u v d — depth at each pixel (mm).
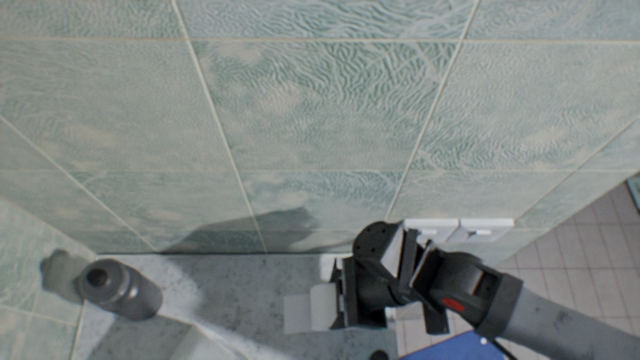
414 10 282
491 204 586
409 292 532
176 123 400
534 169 492
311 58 323
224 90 357
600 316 1620
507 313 435
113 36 301
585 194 558
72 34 299
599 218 1804
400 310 1402
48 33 298
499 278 458
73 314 714
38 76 339
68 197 553
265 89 356
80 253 735
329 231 683
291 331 725
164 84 349
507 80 348
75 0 273
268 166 480
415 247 493
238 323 732
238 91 358
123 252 778
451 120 400
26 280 598
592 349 405
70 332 705
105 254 789
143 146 438
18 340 582
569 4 279
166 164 473
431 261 507
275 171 491
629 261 1720
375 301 566
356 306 569
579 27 297
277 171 491
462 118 397
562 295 1654
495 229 648
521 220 644
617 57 325
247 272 773
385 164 478
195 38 304
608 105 380
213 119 395
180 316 736
